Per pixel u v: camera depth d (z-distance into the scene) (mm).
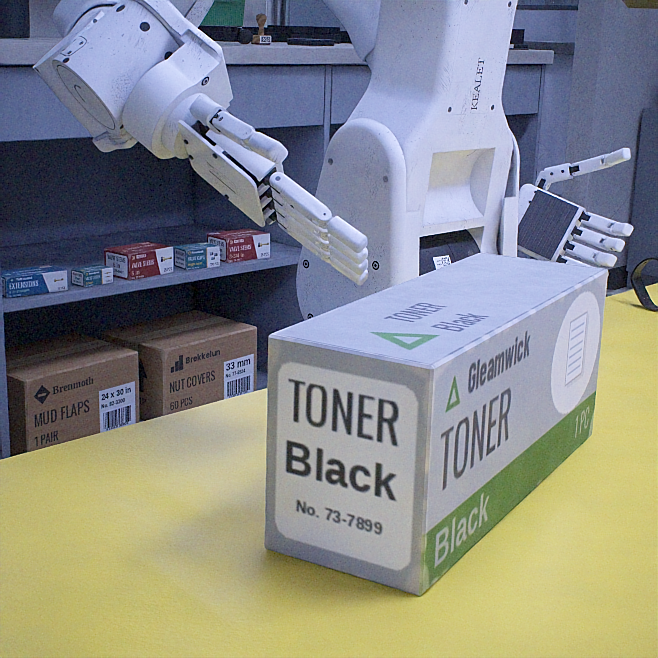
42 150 2855
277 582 652
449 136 1157
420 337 658
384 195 1130
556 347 784
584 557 695
